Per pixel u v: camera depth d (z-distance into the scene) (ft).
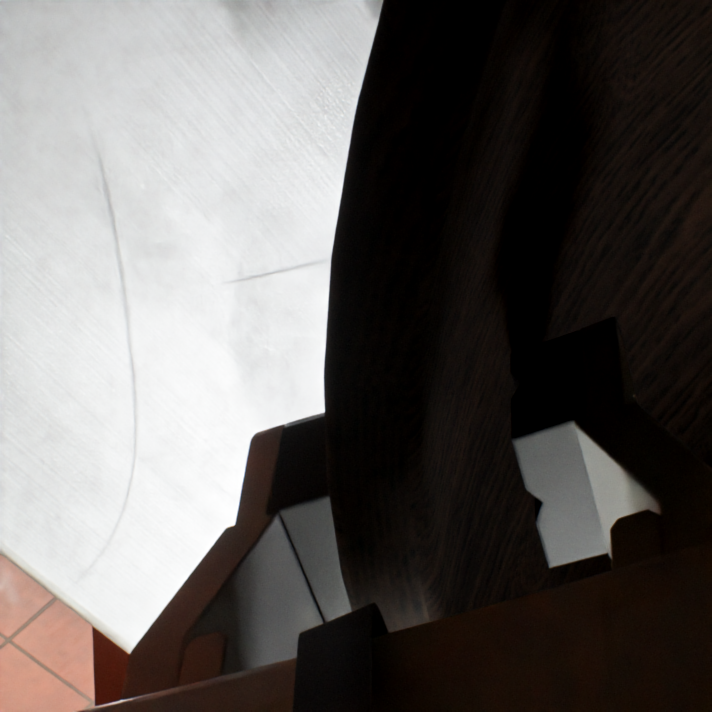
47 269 0.696
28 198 0.669
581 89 0.552
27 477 0.775
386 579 0.516
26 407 0.746
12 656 5.349
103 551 0.820
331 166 0.690
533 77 0.505
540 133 0.535
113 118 0.652
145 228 0.692
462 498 0.552
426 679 0.423
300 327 0.747
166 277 0.712
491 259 0.530
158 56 0.637
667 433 0.497
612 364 0.539
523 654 0.414
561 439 0.532
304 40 0.646
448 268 0.471
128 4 0.619
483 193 0.496
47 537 0.805
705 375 0.706
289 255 0.718
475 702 0.409
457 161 0.418
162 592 0.849
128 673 0.522
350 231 0.422
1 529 0.795
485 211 0.506
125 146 0.662
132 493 0.796
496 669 0.415
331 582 0.579
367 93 0.397
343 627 0.453
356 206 0.417
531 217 0.556
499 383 0.571
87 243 0.691
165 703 0.466
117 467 0.783
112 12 0.620
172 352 0.741
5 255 0.686
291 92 0.661
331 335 0.446
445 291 0.477
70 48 0.626
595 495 0.540
